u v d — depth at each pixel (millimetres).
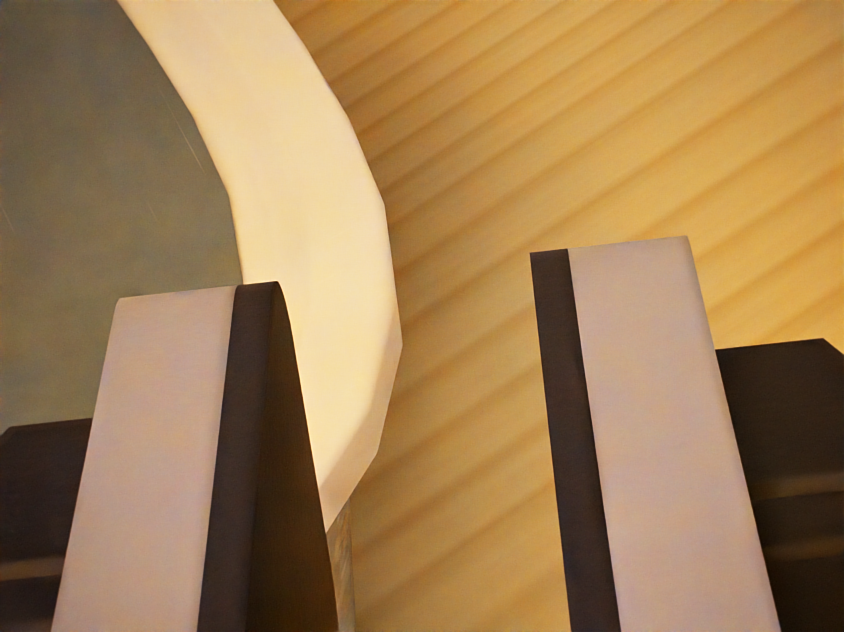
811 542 90
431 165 360
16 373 212
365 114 365
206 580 85
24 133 225
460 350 343
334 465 205
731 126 360
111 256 217
